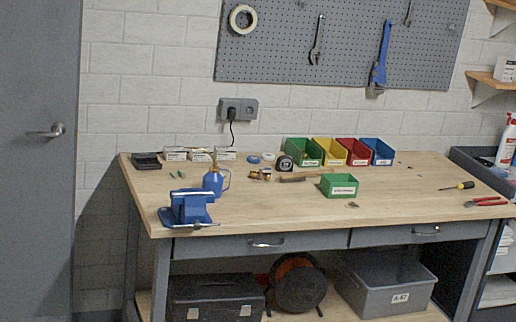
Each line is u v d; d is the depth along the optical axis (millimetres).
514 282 3424
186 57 2623
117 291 2963
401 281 3276
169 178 2502
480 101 3183
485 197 2743
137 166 2534
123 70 2553
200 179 2534
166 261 2261
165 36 2556
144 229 2880
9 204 2464
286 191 2545
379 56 2918
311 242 2453
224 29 2608
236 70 2701
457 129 3286
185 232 2171
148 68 2585
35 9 2207
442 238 2696
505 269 3051
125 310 2889
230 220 2254
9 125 2342
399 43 2927
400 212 2515
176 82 2652
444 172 2994
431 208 2592
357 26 2816
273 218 2314
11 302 2638
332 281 3223
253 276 2828
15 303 2646
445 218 2576
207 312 2638
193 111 2731
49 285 2661
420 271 3134
